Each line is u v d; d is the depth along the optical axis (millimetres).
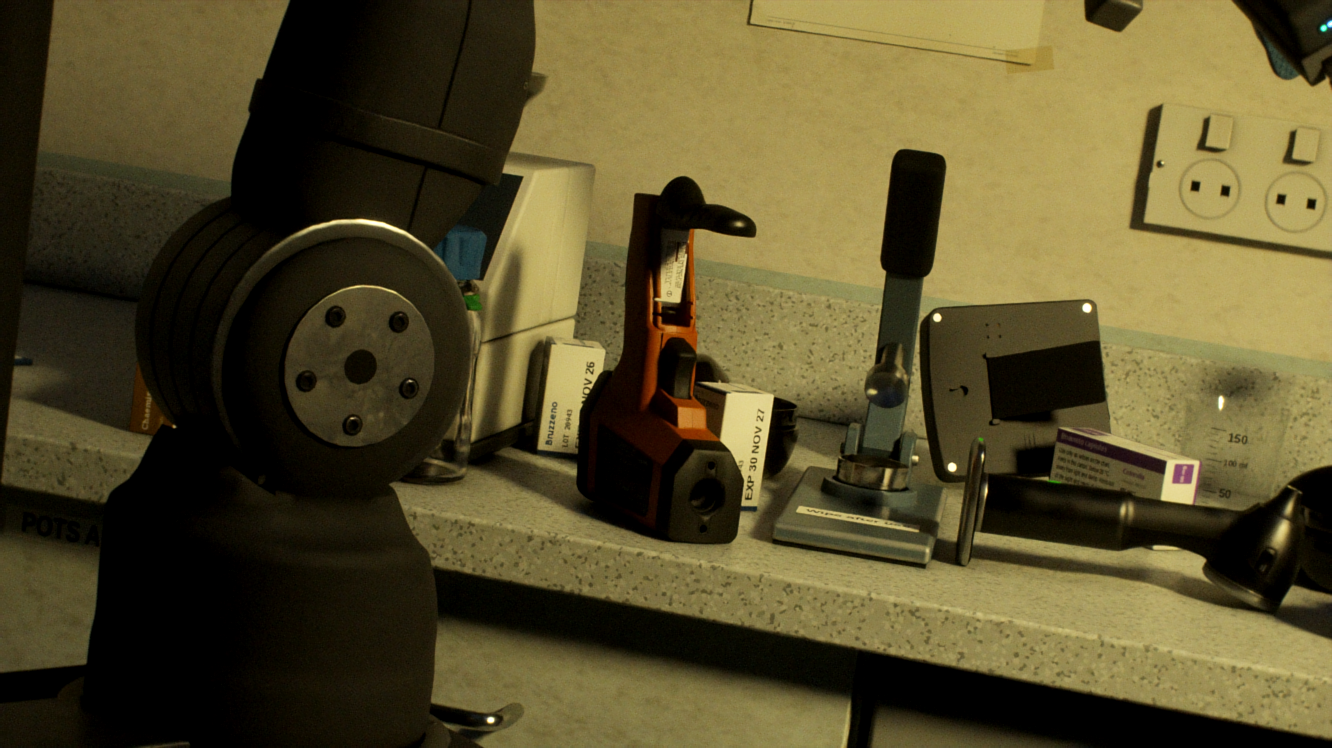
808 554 1581
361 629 1213
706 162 2125
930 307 2096
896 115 2088
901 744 1536
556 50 2143
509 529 1544
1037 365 1847
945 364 1860
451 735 1297
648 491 1576
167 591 1203
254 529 1202
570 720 1576
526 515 1577
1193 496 1760
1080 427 1865
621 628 1564
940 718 1529
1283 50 1529
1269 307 2040
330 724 1212
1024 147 2069
